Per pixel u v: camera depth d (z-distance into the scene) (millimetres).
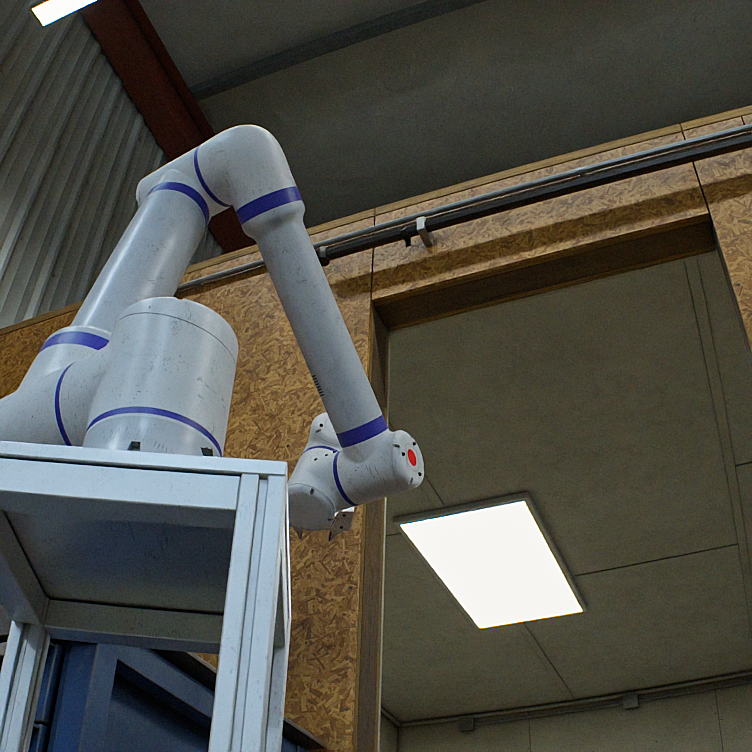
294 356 2542
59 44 4176
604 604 4745
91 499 819
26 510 839
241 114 5353
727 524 4102
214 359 1079
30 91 3900
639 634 5045
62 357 1189
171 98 4979
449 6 4605
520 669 5450
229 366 1108
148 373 1024
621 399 3413
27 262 3697
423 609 4817
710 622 4929
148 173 4797
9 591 980
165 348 1048
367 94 5179
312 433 1730
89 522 927
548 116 5204
